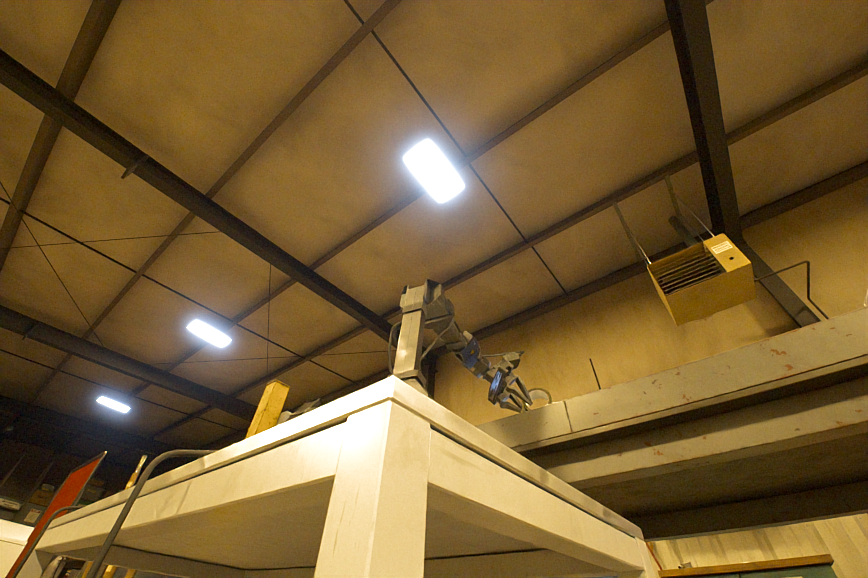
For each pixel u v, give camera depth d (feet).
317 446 0.690
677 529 3.151
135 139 11.222
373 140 11.477
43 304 17.499
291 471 0.697
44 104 9.266
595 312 15.919
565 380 14.832
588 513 1.139
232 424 29.485
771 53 9.560
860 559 6.870
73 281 16.110
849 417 1.523
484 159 12.137
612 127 11.273
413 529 0.534
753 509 2.918
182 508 0.927
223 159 11.910
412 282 16.516
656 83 10.281
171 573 2.434
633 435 2.045
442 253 15.208
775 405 1.719
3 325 16.539
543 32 9.227
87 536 1.370
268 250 13.930
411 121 11.048
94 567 0.775
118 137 10.614
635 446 2.004
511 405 3.058
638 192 13.178
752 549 7.977
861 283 10.440
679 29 8.814
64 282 16.171
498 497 0.761
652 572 1.350
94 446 34.419
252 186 12.676
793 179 12.759
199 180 12.492
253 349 20.733
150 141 11.288
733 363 1.835
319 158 11.982
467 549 1.672
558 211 13.809
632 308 14.889
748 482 2.637
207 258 15.132
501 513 0.747
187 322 18.782
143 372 20.864
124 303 17.625
